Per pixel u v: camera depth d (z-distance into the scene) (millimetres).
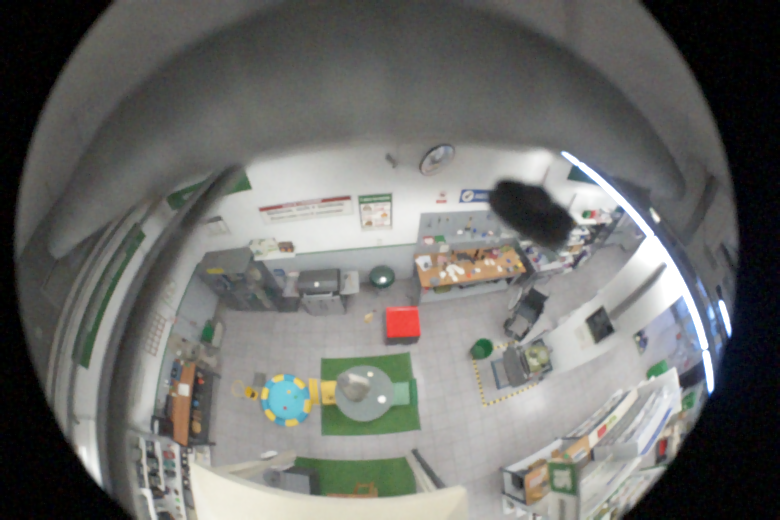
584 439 1124
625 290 1258
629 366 2011
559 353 2384
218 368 3155
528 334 3478
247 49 164
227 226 3068
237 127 254
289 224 3217
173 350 2395
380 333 3842
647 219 851
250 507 466
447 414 2688
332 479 1921
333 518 541
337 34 175
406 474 1987
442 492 725
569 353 2148
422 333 3793
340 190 2866
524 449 1883
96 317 886
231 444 2085
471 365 3251
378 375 2678
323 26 169
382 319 4046
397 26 174
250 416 2584
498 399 2709
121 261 1570
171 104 177
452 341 3625
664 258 633
